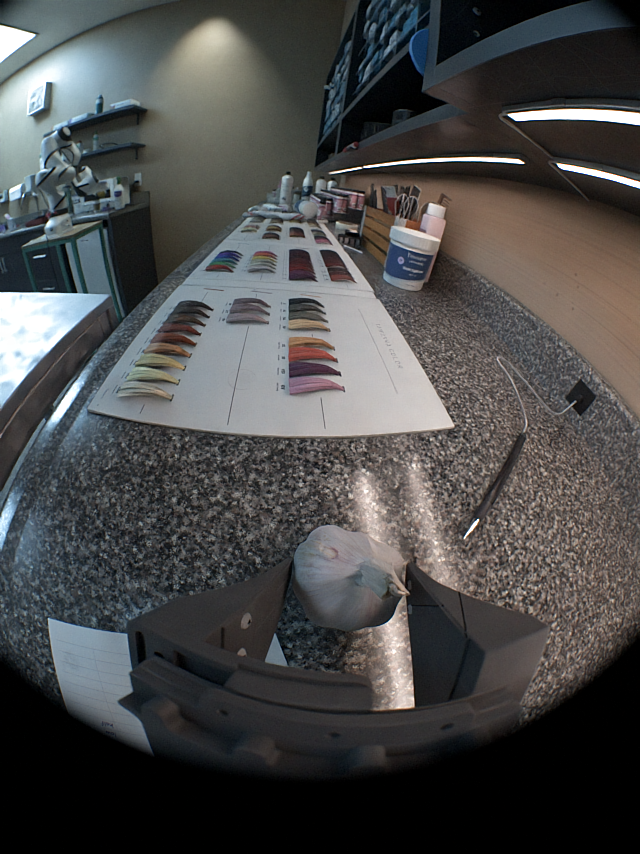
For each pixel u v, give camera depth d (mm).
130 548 85
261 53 1106
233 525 116
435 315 390
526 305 317
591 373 177
